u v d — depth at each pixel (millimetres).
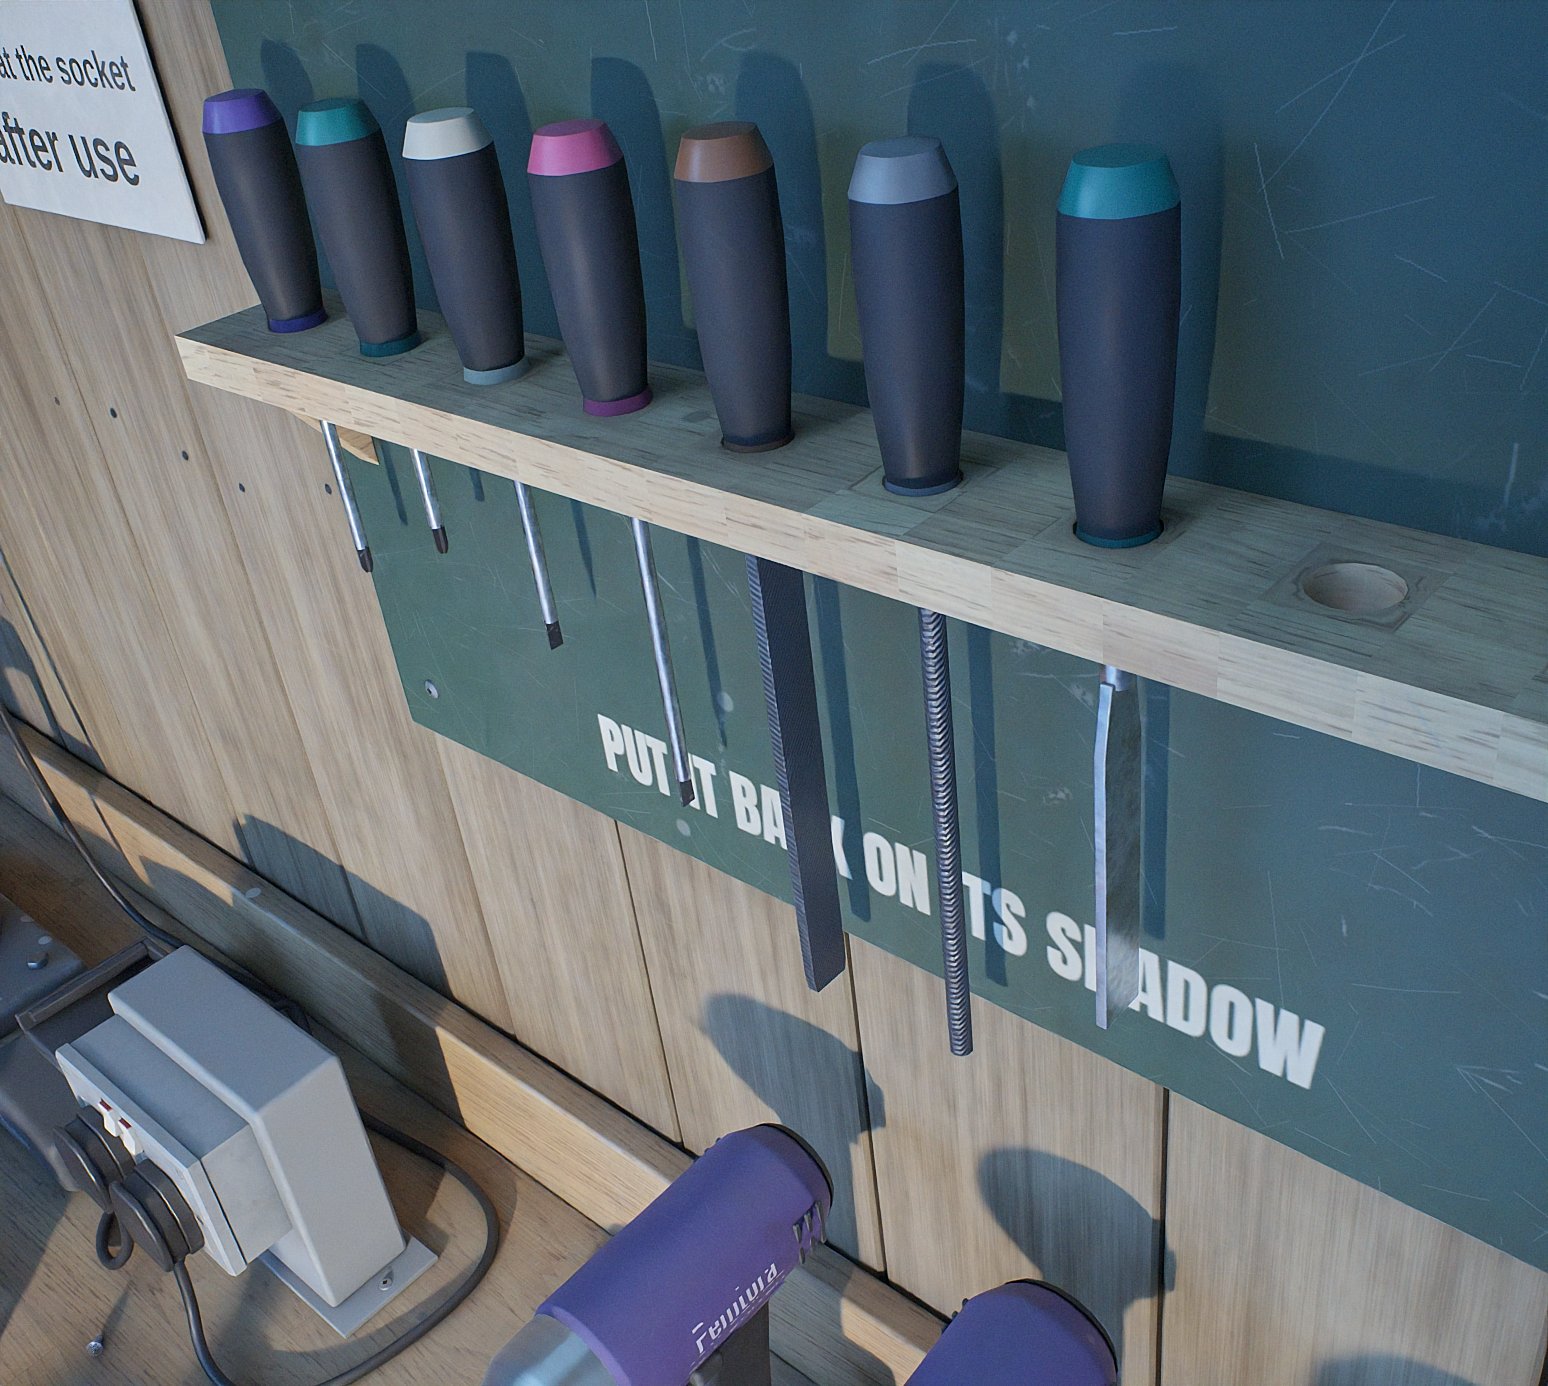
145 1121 845
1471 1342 530
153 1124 842
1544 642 333
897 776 559
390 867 969
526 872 844
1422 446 369
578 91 504
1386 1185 491
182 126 722
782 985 722
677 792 663
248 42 615
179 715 1096
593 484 485
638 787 682
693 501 456
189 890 1190
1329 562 372
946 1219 722
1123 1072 587
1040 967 555
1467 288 345
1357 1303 560
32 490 1082
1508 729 315
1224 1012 503
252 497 855
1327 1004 472
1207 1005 507
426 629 745
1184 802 472
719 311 440
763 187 425
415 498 694
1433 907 429
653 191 502
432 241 514
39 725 1345
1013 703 502
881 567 415
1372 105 340
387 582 749
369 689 870
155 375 866
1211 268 384
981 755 524
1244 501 403
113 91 735
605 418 501
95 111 756
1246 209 371
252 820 1098
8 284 942
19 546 1156
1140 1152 602
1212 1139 571
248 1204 851
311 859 1056
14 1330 929
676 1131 873
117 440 944
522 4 503
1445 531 375
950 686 518
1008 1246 697
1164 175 344
